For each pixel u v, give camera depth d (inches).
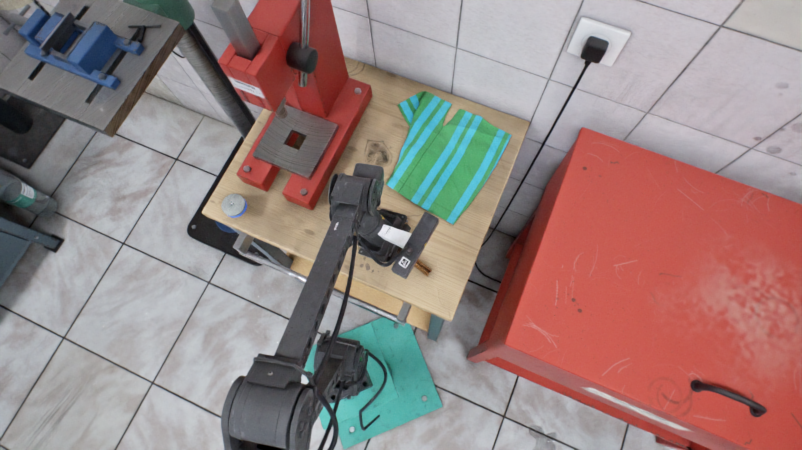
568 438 63.61
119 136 80.06
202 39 47.92
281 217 41.08
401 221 37.23
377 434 63.88
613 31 30.30
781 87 29.31
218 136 79.47
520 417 64.60
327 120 41.94
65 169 78.27
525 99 40.97
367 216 34.20
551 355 32.68
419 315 59.93
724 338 32.73
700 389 31.23
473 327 68.54
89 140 79.85
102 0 40.14
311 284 25.29
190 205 75.66
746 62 28.74
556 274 34.45
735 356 32.34
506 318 37.72
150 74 38.41
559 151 46.12
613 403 39.40
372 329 42.48
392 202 41.25
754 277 34.01
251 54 29.15
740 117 32.85
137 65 37.94
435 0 34.76
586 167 37.04
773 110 31.14
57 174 78.02
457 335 68.24
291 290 70.93
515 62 37.25
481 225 40.39
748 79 29.78
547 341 32.98
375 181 31.43
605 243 35.08
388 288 38.89
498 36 35.45
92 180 77.51
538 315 33.56
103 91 37.25
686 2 26.86
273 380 20.41
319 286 25.23
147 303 70.86
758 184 38.40
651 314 33.38
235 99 57.53
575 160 37.26
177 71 67.94
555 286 34.18
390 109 44.17
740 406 31.34
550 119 42.07
